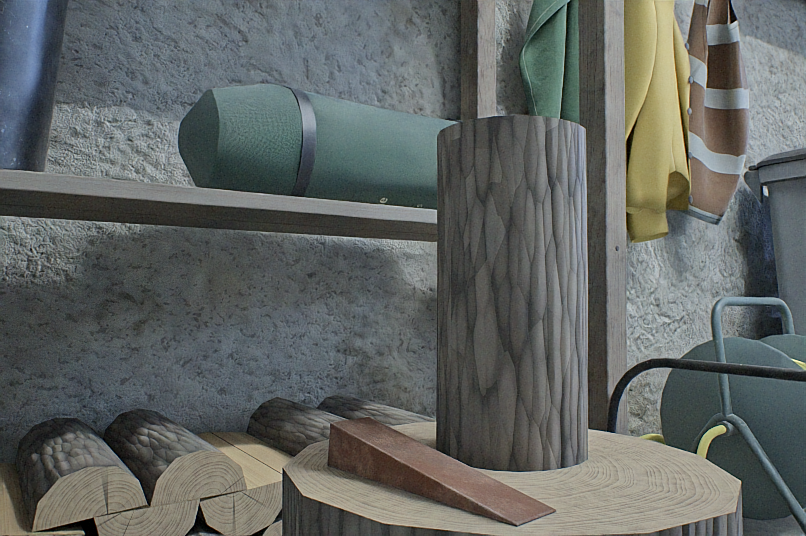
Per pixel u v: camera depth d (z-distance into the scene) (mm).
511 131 557
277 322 1191
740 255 2021
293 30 1228
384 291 1320
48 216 897
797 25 2261
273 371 1189
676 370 1514
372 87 1323
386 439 535
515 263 552
